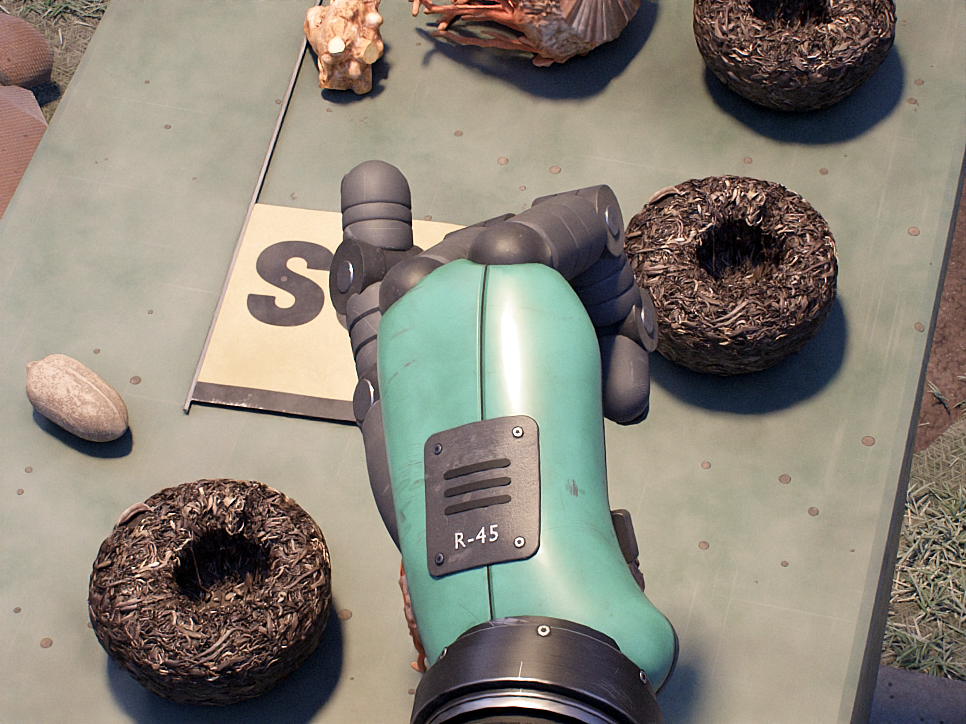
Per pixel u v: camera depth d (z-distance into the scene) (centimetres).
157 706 93.0
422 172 109.0
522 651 69.4
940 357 219.9
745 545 96.9
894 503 98.2
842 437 99.9
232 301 104.4
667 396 101.3
